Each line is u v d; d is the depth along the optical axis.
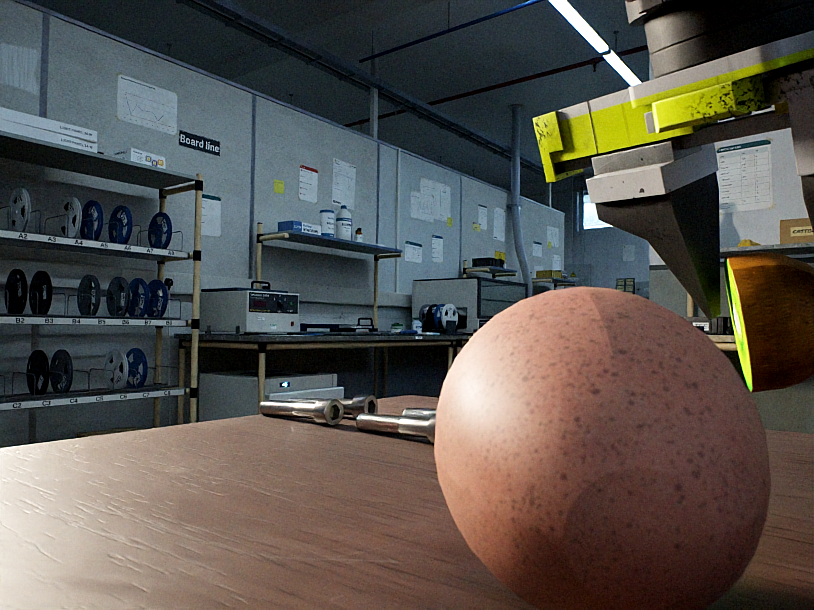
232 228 3.244
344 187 3.936
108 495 0.181
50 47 2.530
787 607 0.113
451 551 0.139
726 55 0.199
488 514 0.090
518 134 5.681
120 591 0.116
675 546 0.075
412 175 4.525
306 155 3.675
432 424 0.263
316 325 3.234
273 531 0.151
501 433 0.089
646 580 0.076
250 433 0.289
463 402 0.102
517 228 5.641
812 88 0.188
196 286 2.648
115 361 2.515
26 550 0.136
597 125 0.267
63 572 0.125
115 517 0.160
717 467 0.079
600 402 0.083
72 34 2.600
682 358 0.091
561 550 0.079
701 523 0.076
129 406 2.785
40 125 2.183
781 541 0.149
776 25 0.193
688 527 0.075
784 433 0.309
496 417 0.092
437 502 0.178
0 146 2.187
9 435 2.397
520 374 0.093
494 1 3.596
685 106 0.209
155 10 4.060
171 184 2.742
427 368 4.656
